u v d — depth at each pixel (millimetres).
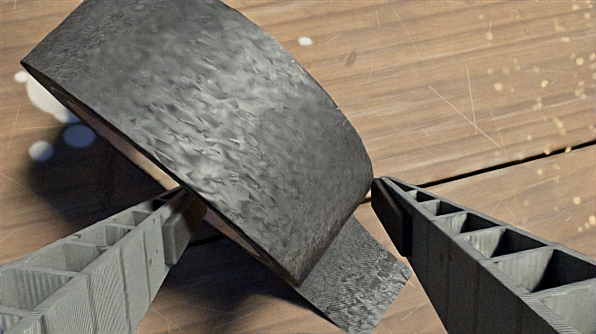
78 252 64
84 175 156
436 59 179
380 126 171
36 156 156
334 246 147
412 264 83
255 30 83
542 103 179
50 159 157
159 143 77
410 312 156
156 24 83
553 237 167
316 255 104
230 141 81
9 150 156
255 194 83
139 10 85
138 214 84
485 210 167
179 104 79
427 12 184
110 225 74
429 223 71
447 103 175
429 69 178
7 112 159
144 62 80
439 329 156
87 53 83
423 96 175
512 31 186
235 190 81
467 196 167
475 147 172
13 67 163
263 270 155
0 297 54
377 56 177
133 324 66
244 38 83
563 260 55
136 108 78
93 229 72
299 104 86
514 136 175
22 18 168
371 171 105
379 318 154
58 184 155
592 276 51
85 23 88
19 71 163
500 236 65
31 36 166
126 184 157
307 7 179
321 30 178
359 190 105
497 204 168
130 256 66
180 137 78
